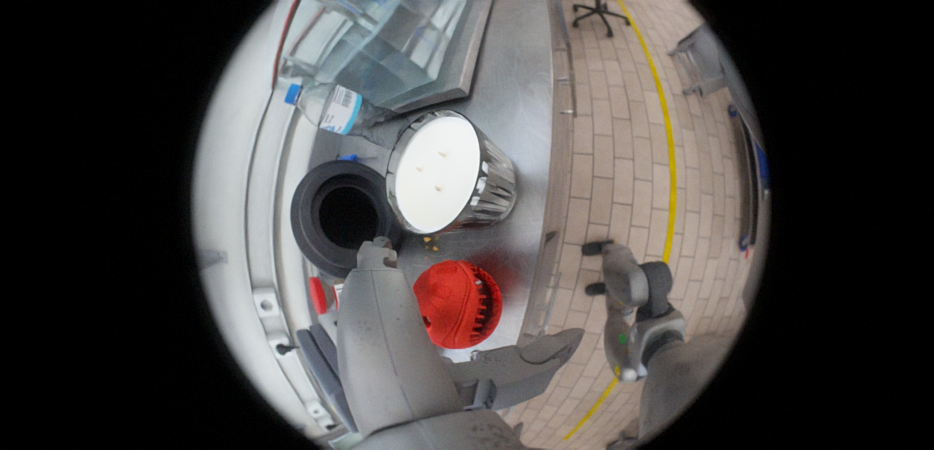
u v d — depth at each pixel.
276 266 0.297
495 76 0.220
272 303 0.241
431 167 0.151
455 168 0.140
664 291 0.224
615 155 0.867
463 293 0.134
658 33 0.608
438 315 0.124
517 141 0.199
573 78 0.273
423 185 0.154
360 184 0.214
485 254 0.206
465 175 0.135
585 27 0.926
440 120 0.152
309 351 0.185
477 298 0.136
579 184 0.959
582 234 0.930
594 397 0.687
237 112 0.142
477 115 0.227
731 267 0.379
